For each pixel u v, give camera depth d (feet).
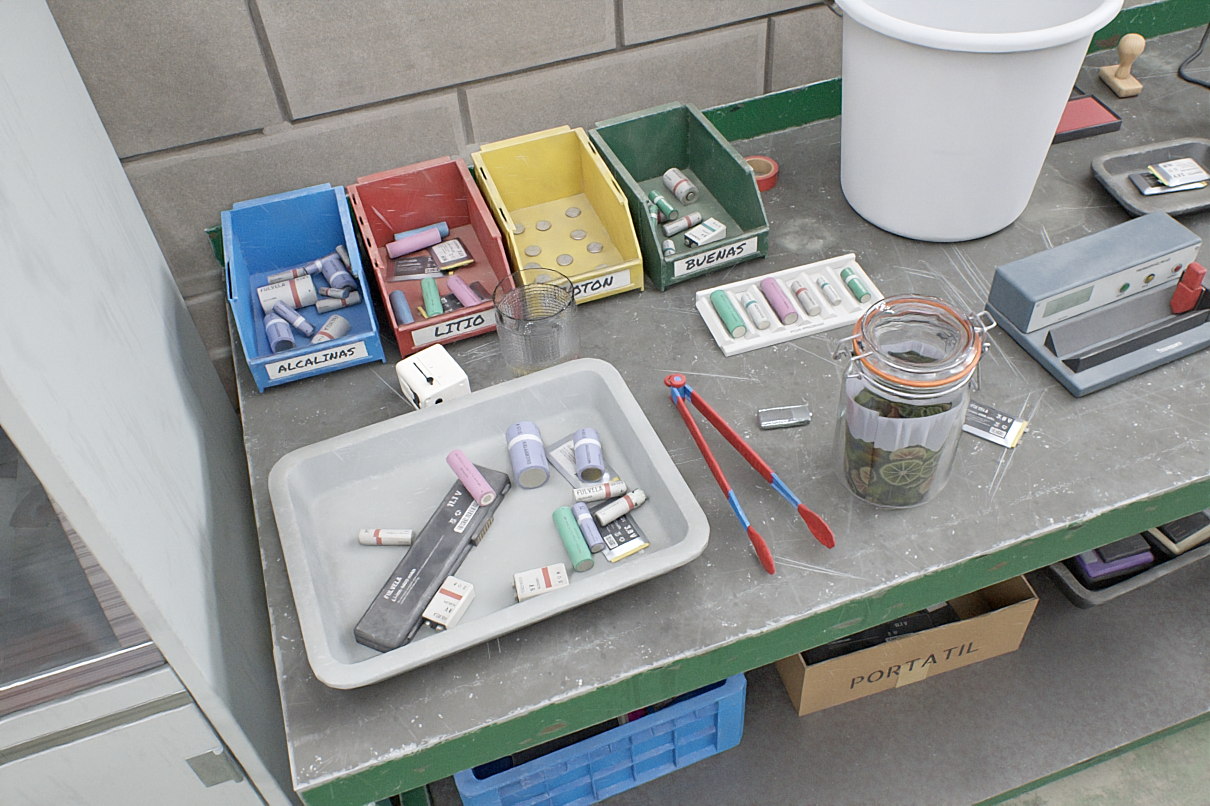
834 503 3.199
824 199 4.278
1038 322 3.543
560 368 3.443
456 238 4.181
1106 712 4.958
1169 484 3.175
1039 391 3.471
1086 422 3.366
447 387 3.463
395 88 3.942
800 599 2.970
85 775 2.993
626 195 3.944
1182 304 3.525
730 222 4.164
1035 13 3.967
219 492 3.806
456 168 4.061
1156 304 3.578
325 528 3.229
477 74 4.014
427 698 2.823
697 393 3.556
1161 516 3.280
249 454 3.481
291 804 3.492
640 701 2.961
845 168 4.120
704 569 3.059
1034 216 4.121
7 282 2.204
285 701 2.841
